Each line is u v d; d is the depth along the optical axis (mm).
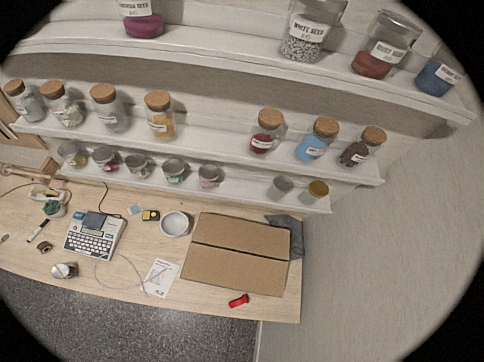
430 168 473
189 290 858
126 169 767
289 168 528
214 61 297
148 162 767
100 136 502
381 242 590
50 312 1420
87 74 455
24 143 721
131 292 828
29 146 738
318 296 856
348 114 476
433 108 308
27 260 828
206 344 1460
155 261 898
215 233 799
